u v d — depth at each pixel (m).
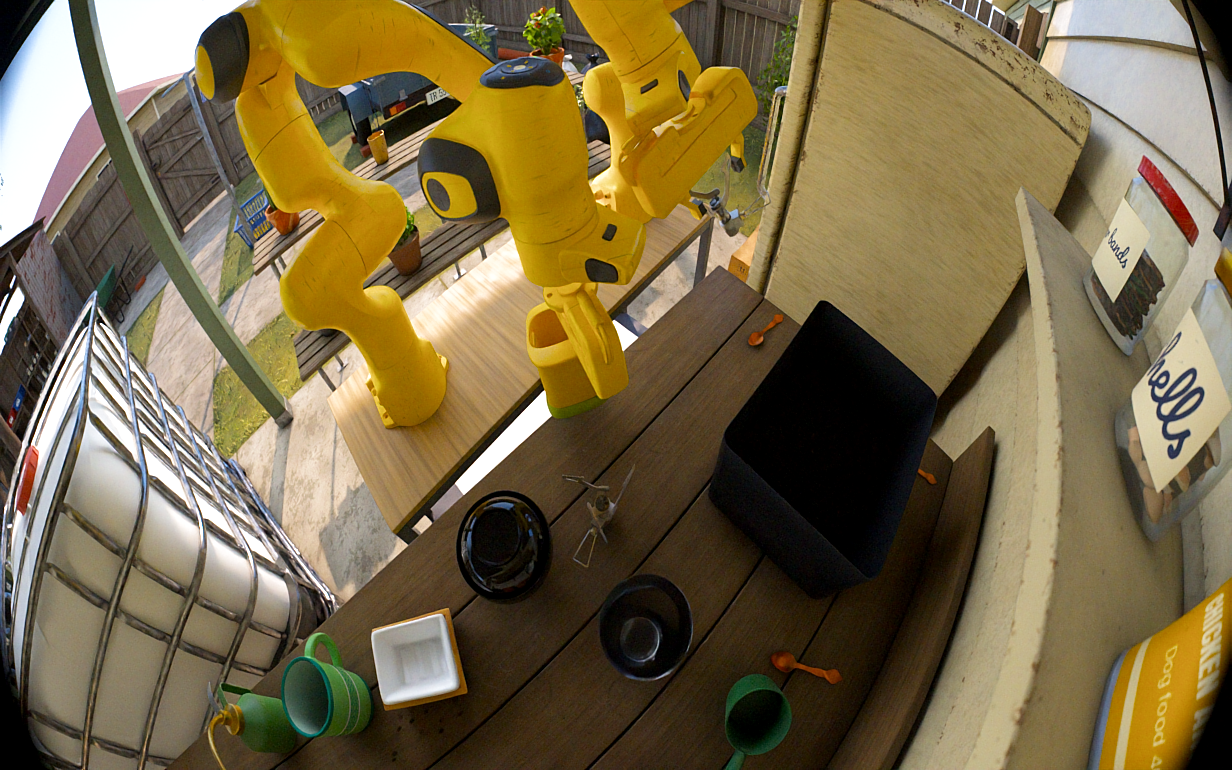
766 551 0.480
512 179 0.300
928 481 0.523
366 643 0.412
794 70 0.661
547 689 0.403
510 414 0.767
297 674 0.302
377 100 2.798
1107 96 0.186
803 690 0.384
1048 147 0.314
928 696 0.278
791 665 0.402
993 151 0.415
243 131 0.327
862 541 0.435
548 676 0.412
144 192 0.594
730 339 0.701
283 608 0.805
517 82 0.262
